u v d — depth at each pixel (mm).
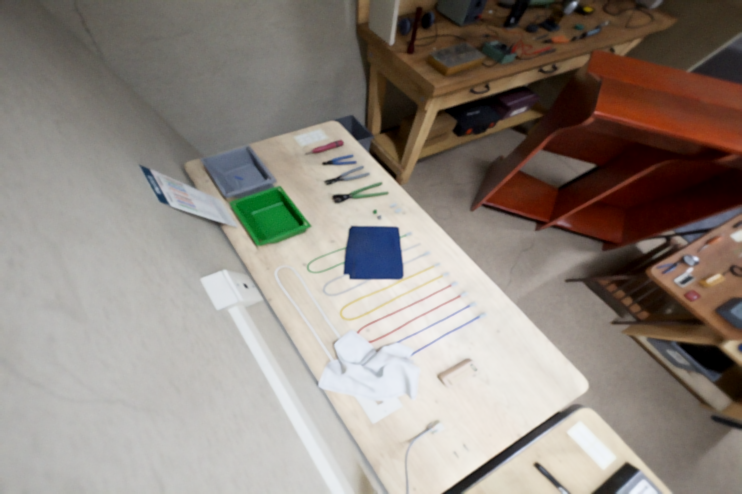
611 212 1478
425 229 666
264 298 587
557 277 1415
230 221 622
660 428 1151
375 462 466
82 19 634
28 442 123
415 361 538
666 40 1215
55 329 165
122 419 165
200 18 730
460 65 813
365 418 492
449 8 934
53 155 275
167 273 316
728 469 1105
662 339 1168
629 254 1502
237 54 858
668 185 1234
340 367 513
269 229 635
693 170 1136
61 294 184
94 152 354
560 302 1359
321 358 529
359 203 685
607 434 506
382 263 607
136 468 154
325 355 532
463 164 1699
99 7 628
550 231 1532
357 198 685
